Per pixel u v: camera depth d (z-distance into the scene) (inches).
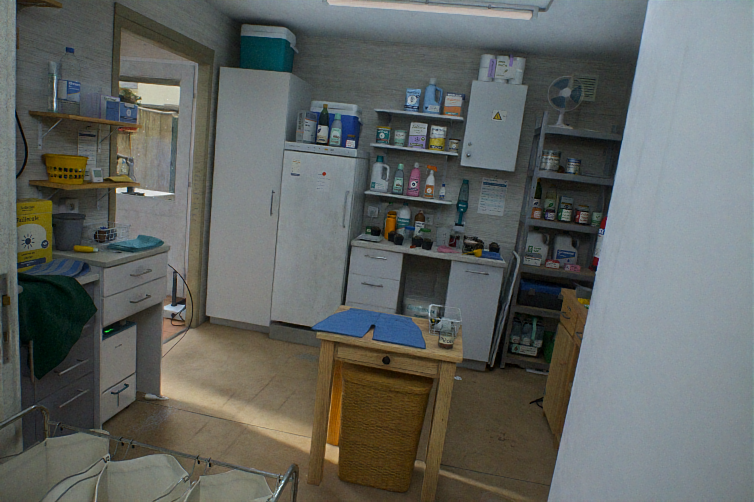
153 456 47.31
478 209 154.96
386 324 86.88
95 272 84.06
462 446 102.99
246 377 122.51
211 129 143.75
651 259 17.11
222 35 141.70
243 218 146.37
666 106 17.09
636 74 20.77
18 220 75.28
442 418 79.00
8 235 43.88
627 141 20.36
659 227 16.85
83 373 83.41
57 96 83.01
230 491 46.74
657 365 16.40
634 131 19.51
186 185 170.10
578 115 145.69
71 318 76.51
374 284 141.32
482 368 144.14
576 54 139.07
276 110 139.39
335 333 80.07
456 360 76.22
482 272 136.90
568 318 106.52
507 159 142.54
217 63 141.37
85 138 95.03
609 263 20.31
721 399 14.28
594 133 132.93
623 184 19.97
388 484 85.37
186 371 121.65
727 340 14.19
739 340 13.89
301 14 132.67
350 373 82.62
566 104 145.76
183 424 98.62
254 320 151.16
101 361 87.32
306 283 143.76
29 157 83.03
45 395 75.38
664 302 16.32
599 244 127.60
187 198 170.98
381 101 154.87
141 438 92.15
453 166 154.33
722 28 14.79
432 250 140.49
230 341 143.85
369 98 155.35
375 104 155.33
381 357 79.84
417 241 142.52
